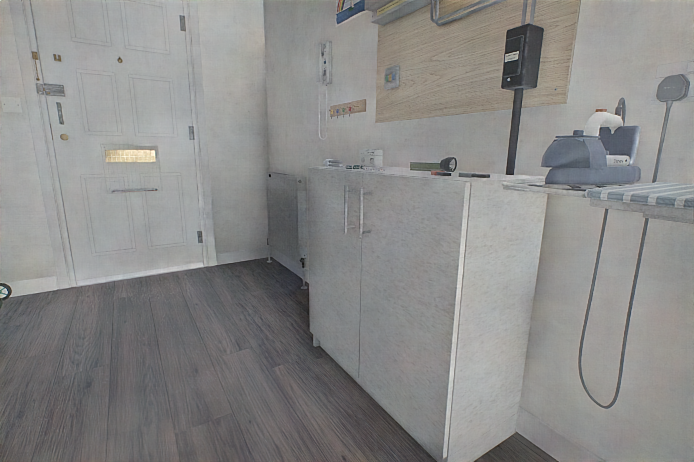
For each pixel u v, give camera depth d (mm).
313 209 1506
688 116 760
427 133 1408
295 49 2324
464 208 833
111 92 2318
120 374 1473
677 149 780
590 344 975
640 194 516
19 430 1176
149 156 2391
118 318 1961
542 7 978
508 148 1061
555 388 1072
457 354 926
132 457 1077
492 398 1063
